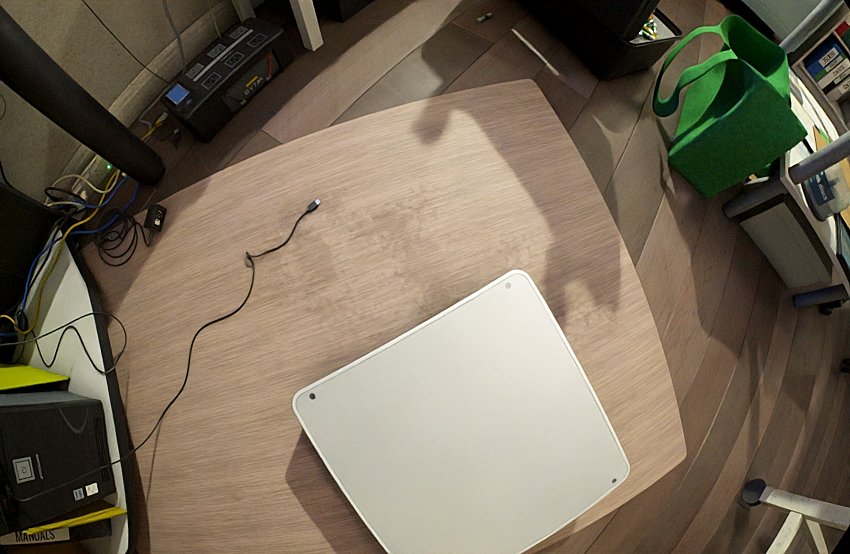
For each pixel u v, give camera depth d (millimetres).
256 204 556
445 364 393
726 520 418
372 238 546
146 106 617
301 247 540
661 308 532
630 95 645
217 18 622
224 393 483
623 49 528
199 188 563
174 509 422
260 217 551
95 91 461
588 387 389
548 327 405
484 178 574
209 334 504
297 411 376
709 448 467
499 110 610
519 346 400
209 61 526
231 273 528
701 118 530
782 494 314
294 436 473
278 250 538
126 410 461
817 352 507
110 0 344
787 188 382
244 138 590
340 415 377
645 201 580
